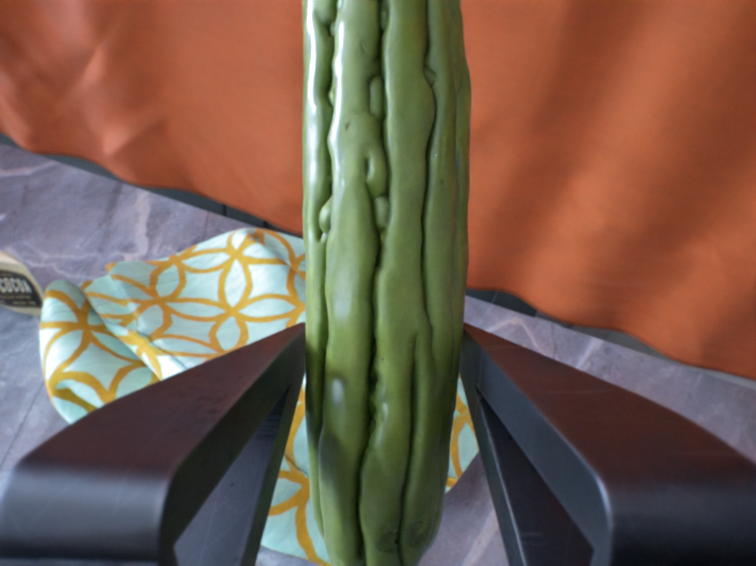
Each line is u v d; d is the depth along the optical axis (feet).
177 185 1.713
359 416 0.406
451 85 0.406
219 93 1.440
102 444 0.256
